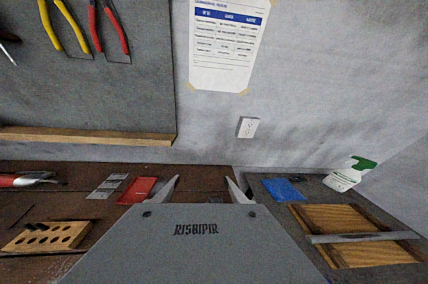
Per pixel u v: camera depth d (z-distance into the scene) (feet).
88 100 1.266
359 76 1.350
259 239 0.260
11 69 1.064
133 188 1.495
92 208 1.225
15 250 0.843
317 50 1.174
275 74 1.289
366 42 1.155
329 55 1.206
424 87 1.473
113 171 1.749
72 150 1.791
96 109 1.331
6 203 1.196
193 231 0.272
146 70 1.125
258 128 1.725
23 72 1.082
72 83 1.159
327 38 1.120
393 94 1.509
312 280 0.190
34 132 1.280
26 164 1.726
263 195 1.833
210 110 1.509
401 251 1.259
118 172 1.738
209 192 1.546
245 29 1.047
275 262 0.215
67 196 1.323
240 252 0.229
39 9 0.817
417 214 1.993
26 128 1.354
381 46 1.182
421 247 1.340
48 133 1.287
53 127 1.440
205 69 1.222
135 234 0.257
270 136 1.831
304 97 1.469
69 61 1.051
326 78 1.344
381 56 1.237
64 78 1.129
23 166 1.684
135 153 1.899
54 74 1.105
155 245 0.235
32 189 1.365
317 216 1.550
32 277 0.778
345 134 1.890
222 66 1.213
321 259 1.160
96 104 1.297
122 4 0.862
